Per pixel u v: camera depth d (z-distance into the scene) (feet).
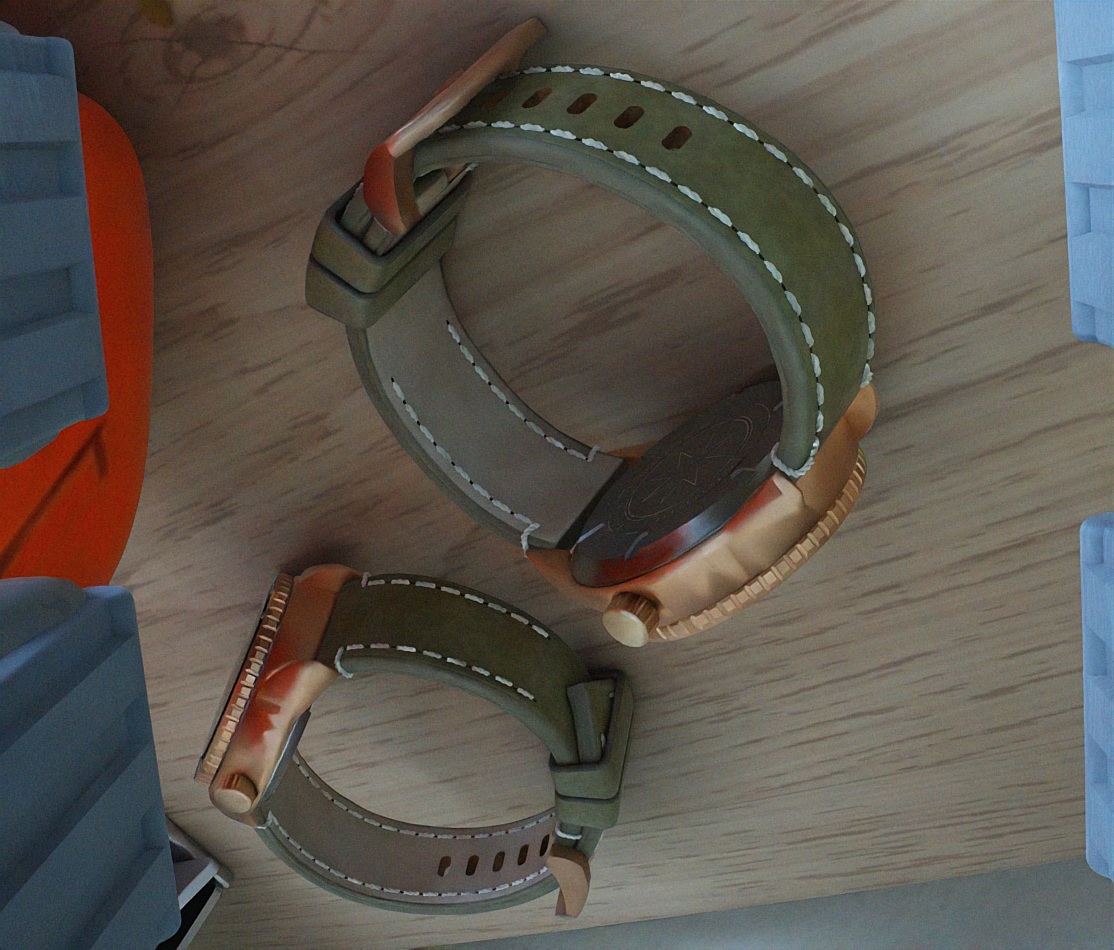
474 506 0.823
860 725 0.981
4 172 0.259
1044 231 0.720
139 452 0.775
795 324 0.656
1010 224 0.723
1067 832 0.990
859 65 0.694
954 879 1.150
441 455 0.823
